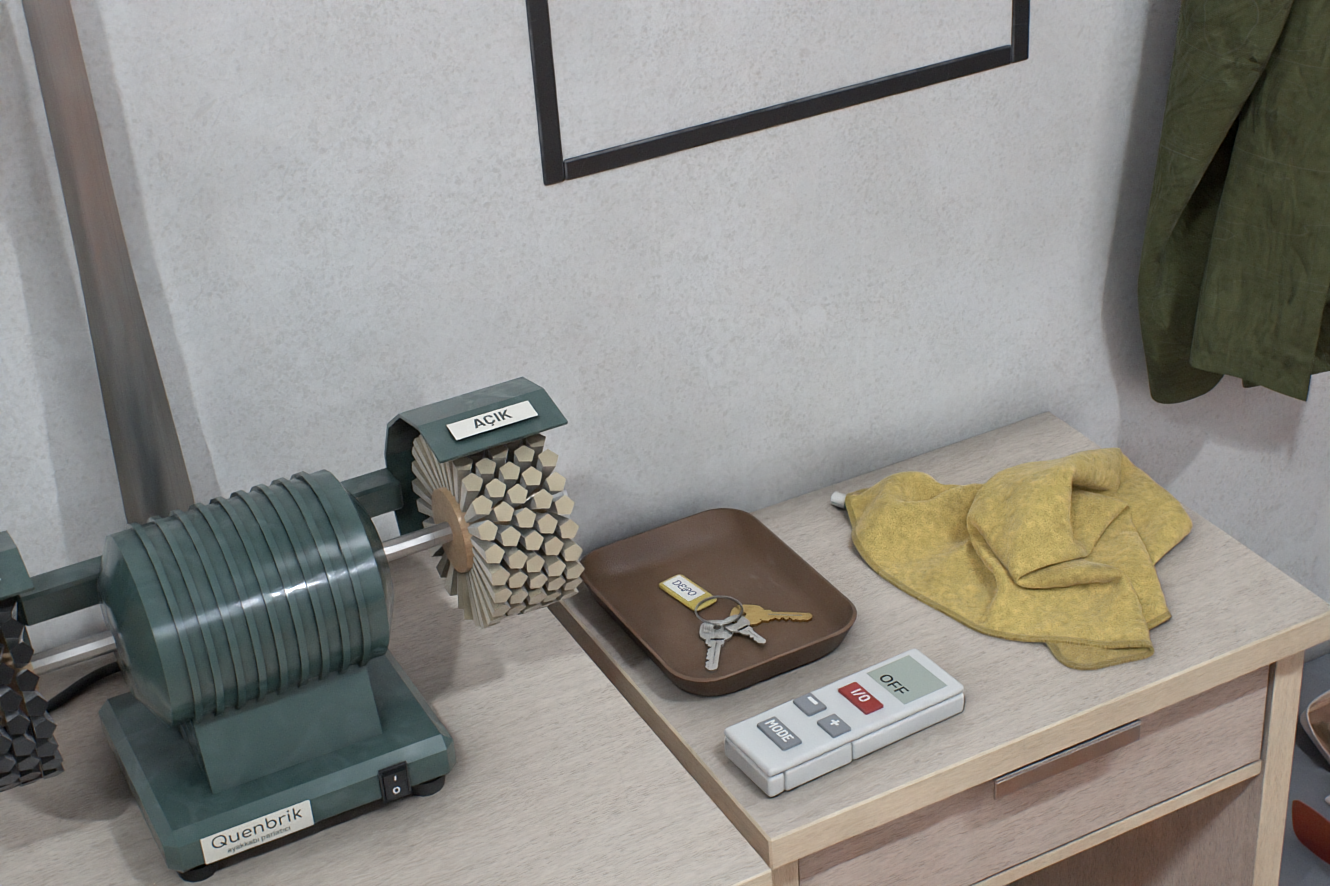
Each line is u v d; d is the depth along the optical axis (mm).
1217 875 1584
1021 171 1542
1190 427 1750
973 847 1380
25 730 1079
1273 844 1534
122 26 1184
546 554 1189
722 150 1410
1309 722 1820
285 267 1296
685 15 1352
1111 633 1391
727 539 1518
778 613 1437
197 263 1267
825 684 1376
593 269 1403
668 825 1177
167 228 1249
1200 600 1431
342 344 1338
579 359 1429
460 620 1360
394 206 1313
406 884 1149
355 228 1307
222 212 1261
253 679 1138
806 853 1270
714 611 1447
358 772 1176
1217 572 1458
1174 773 1448
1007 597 1424
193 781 1173
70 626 1334
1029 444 1619
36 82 1175
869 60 1435
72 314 1244
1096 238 1606
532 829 1181
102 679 1328
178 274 1265
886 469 1601
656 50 1353
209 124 1233
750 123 1409
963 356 1595
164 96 1213
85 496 1300
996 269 1572
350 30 1249
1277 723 1472
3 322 1226
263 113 1246
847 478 1593
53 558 1308
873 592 1462
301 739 1180
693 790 1202
